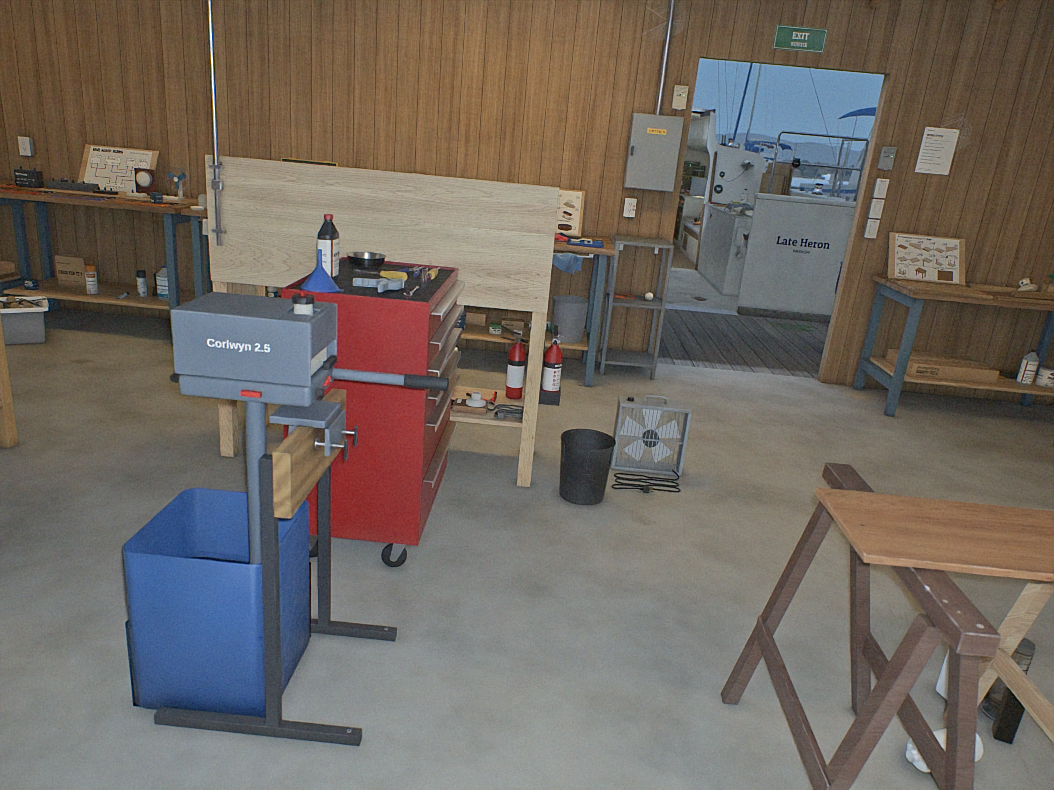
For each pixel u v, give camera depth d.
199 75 4.977
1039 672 2.433
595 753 1.947
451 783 1.818
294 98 4.993
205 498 2.151
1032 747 2.107
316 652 2.220
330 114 5.014
